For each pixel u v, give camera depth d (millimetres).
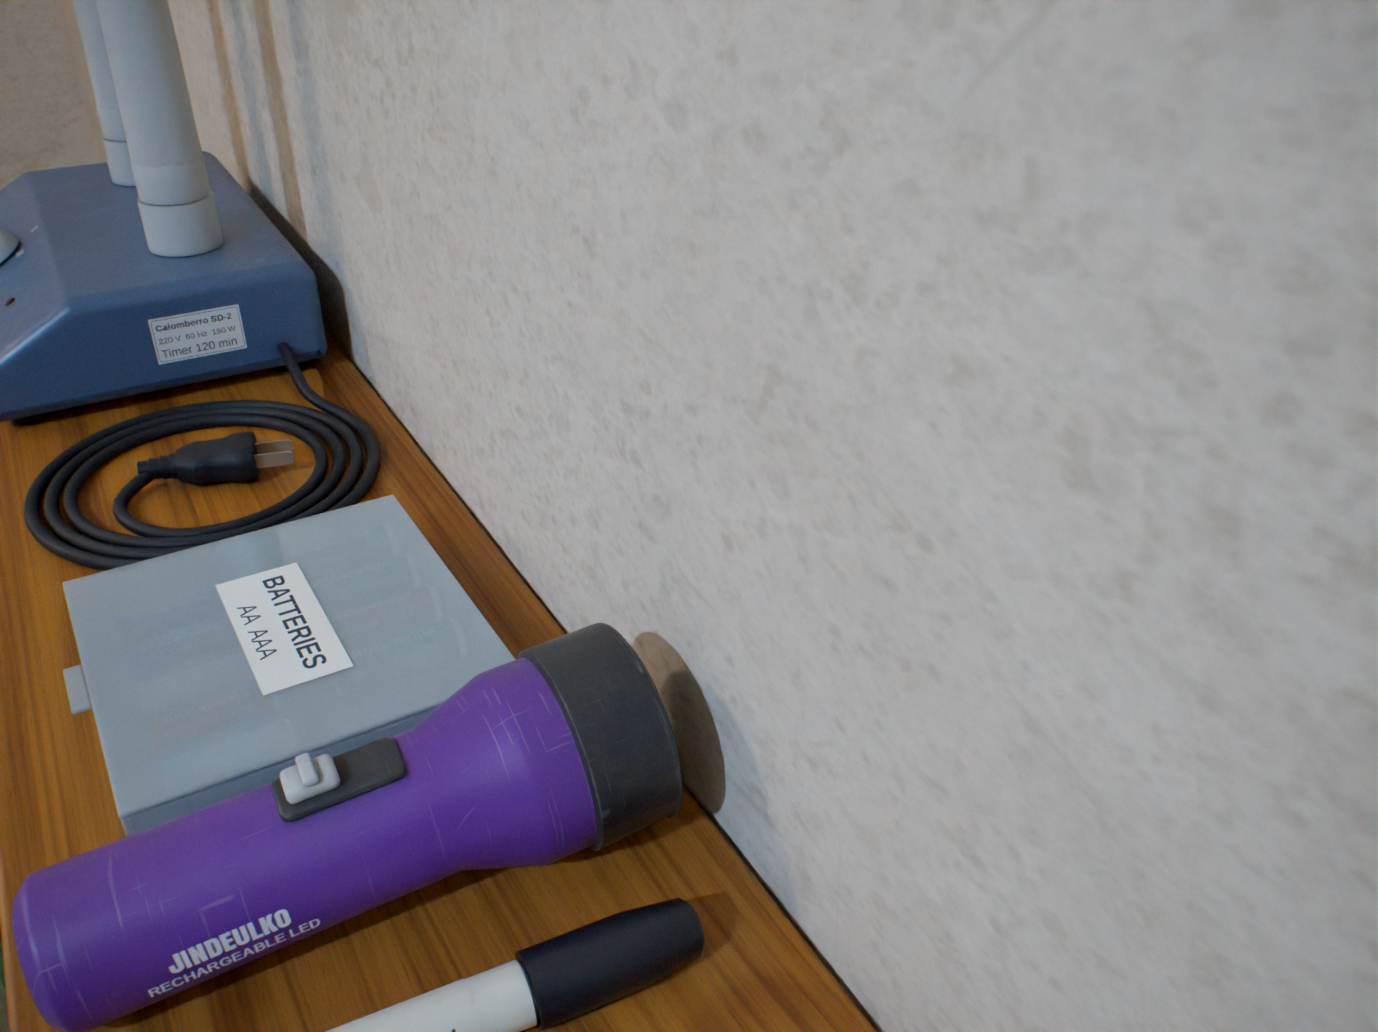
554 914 323
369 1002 300
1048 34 170
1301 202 143
